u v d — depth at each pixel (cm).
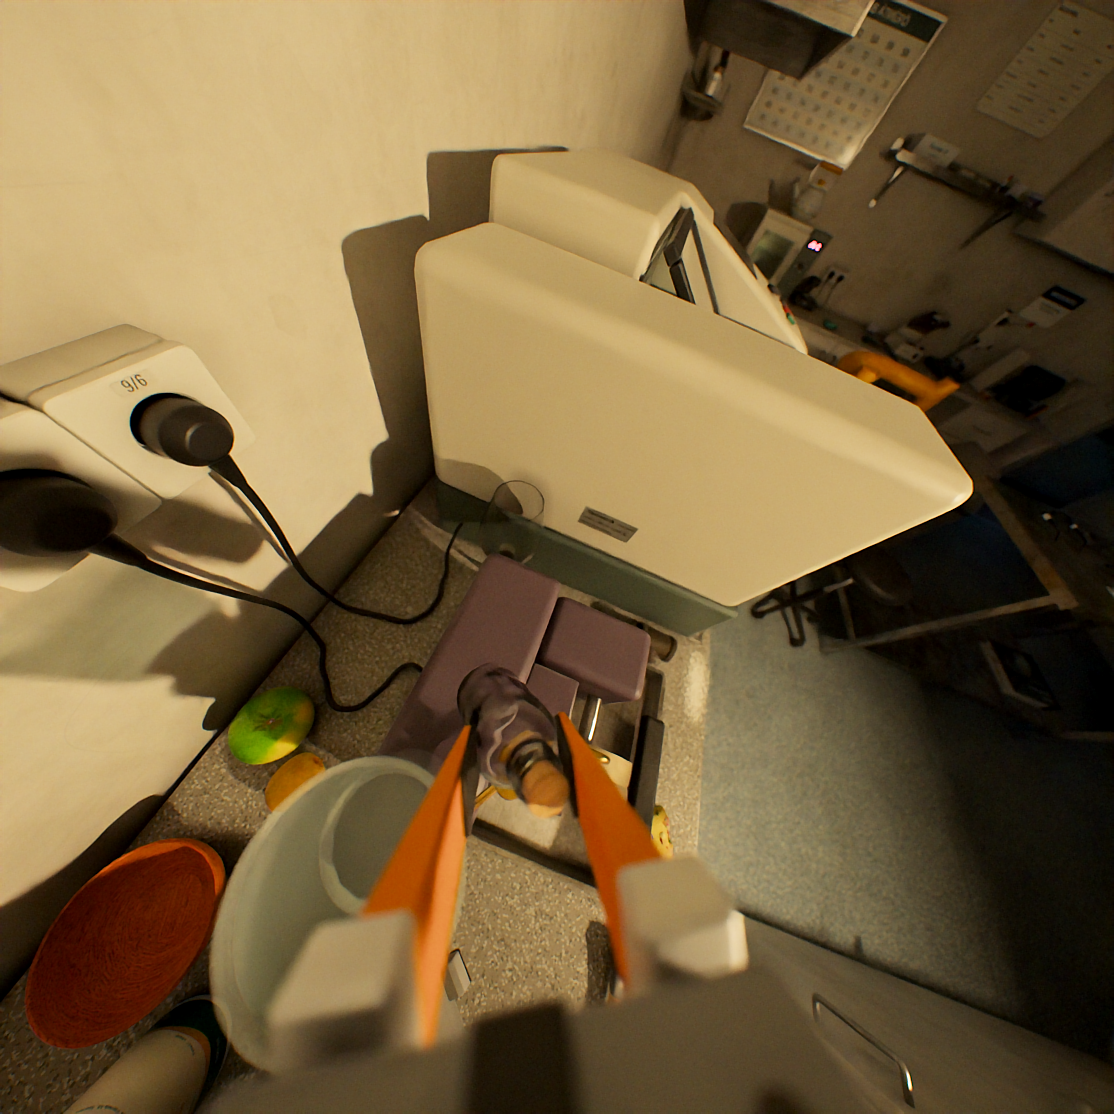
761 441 23.2
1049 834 140.8
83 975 23.0
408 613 46.3
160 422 15.4
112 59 12.5
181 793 31.4
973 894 120.5
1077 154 144.5
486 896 32.3
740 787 124.4
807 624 177.0
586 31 44.6
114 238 14.6
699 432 24.5
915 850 125.0
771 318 48.2
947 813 136.1
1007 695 156.0
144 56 13.2
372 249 28.2
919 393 138.4
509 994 29.0
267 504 29.4
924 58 141.0
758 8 91.2
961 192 165.1
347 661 41.2
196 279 18.1
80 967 23.1
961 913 116.1
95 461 14.7
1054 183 152.6
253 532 29.2
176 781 32.2
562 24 38.9
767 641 164.9
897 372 137.2
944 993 102.0
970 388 201.7
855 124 160.9
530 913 32.3
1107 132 137.7
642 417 25.2
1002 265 178.5
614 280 25.8
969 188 153.3
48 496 12.6
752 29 107.8
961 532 274.2
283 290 22.8
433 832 7.1
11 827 20.1
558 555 46.9
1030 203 152.9
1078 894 128.9
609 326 21.5
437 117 28.3
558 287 22.2
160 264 16.4
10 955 23.1
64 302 14.1
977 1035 70.9
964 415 196.5
